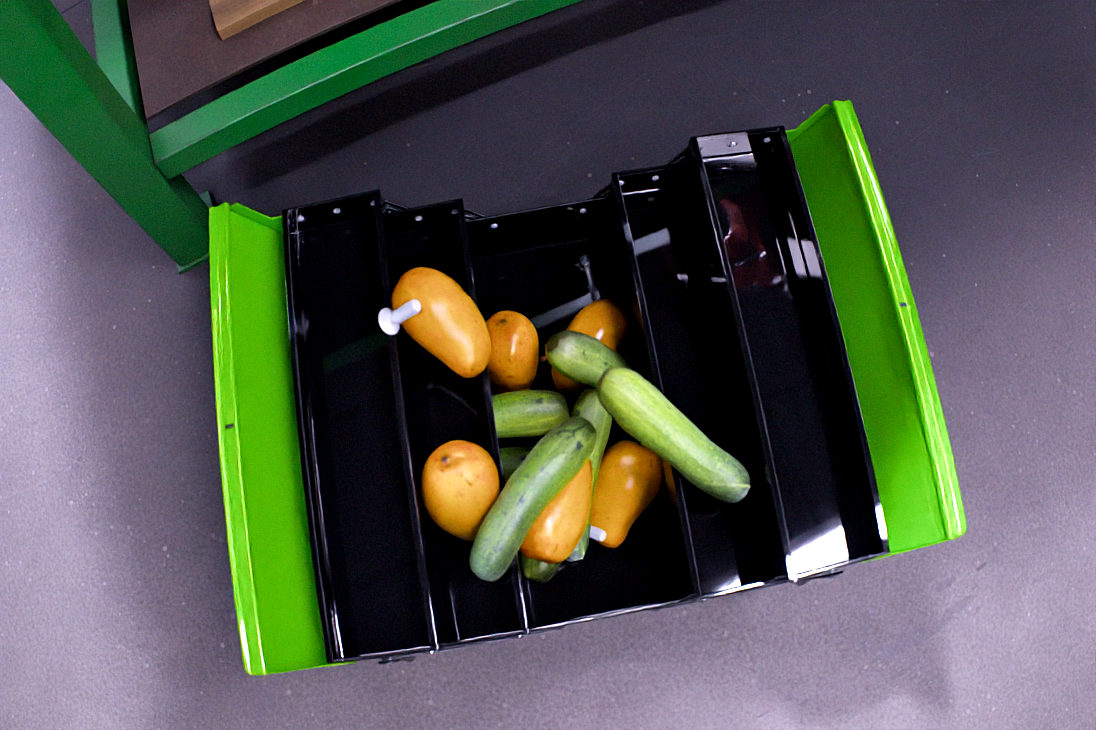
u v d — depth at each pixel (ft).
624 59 3.470
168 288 3.240
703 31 3.508
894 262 2.408
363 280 2.693
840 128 2.523
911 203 3.297
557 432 2.499
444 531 2.659
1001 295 3.194
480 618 2.590
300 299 2.677
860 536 2.471
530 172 3.337
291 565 2.391
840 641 2.871
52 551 2.969
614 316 2.947
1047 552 2.925
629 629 2.900
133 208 2.724
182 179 2.967
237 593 2.184
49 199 3.366
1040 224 3.277
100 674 2.849
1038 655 2.822
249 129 2.717
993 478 3.006
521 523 2.384
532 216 2.992
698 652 2.875
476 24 2.767
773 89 3.432
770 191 2.757
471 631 2.580
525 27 3.518
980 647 2.843
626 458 2.836
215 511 3.014
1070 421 3.055
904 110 3.412
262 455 2.405
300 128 3.410
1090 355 3.125
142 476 3.047
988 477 3.008
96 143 2.326
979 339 3.148
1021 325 3.161
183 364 3.158
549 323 3.177
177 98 2.652
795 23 3.524
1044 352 3.131
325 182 3.342
